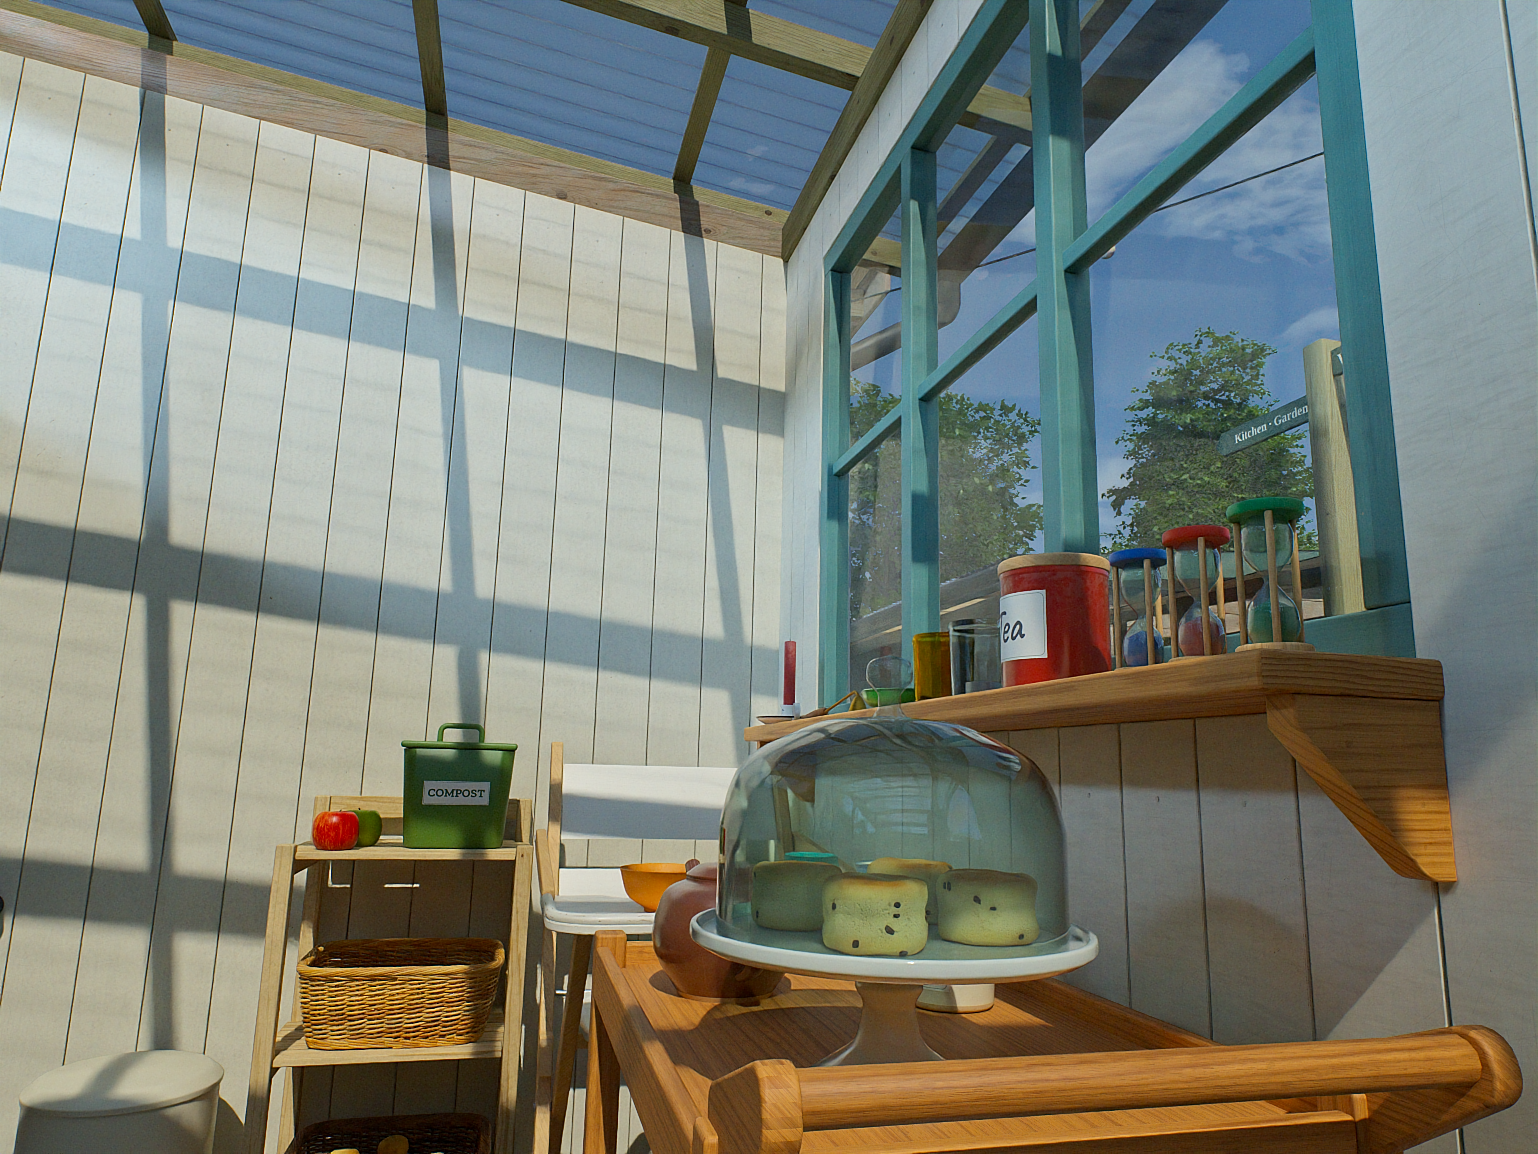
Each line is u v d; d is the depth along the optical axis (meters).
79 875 1.771
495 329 2.138
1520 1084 0.493
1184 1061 0.462
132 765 1.821
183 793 1.834
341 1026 1.570
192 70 2.082
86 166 1.983
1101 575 0.908
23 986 1.721
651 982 0.963
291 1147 1.641
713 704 2.117
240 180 2.055
